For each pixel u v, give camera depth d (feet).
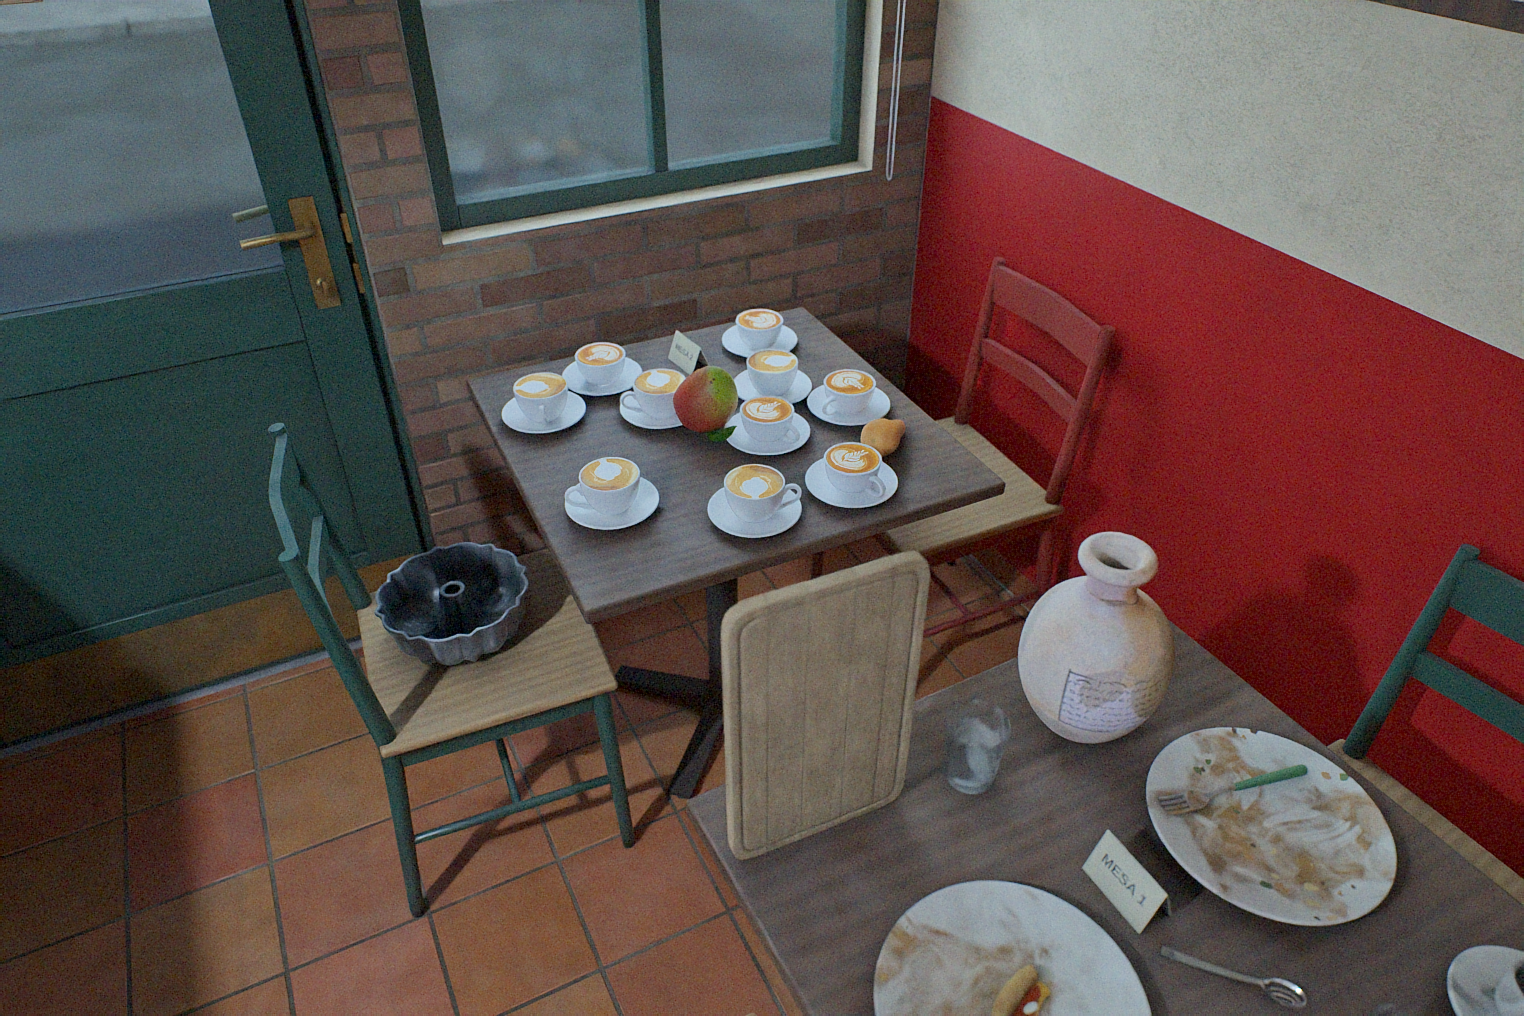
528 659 6.002
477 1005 5.914
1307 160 5.283
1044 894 3.671
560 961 6.128
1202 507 6.567
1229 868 3.807
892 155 7.834
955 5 7.373
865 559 9.122
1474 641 5.182
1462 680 4.941
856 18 7.498
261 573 7.551
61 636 7.074
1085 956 3.515
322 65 5.933
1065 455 7.026
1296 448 5.815
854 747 3.745
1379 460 5.378
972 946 3.562
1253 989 3.475
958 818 4.014
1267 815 4.001
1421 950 3.591
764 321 6.930
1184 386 6.428
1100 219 6.680
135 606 7.240
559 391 6.146
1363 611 5.713
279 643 7.887
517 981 6.029
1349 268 5.238
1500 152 4.470
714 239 7.716
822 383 6.684
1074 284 7.059
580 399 6.388
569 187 7.190
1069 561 7.938
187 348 6.449
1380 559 5.530
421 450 7.524
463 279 6.984
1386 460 5.343
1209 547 6.607
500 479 7.967
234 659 7.781
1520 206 4.458
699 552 5.303
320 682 7.905
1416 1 4.528
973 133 7.579
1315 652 6.082
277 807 6.988
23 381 6.125
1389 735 5.780
